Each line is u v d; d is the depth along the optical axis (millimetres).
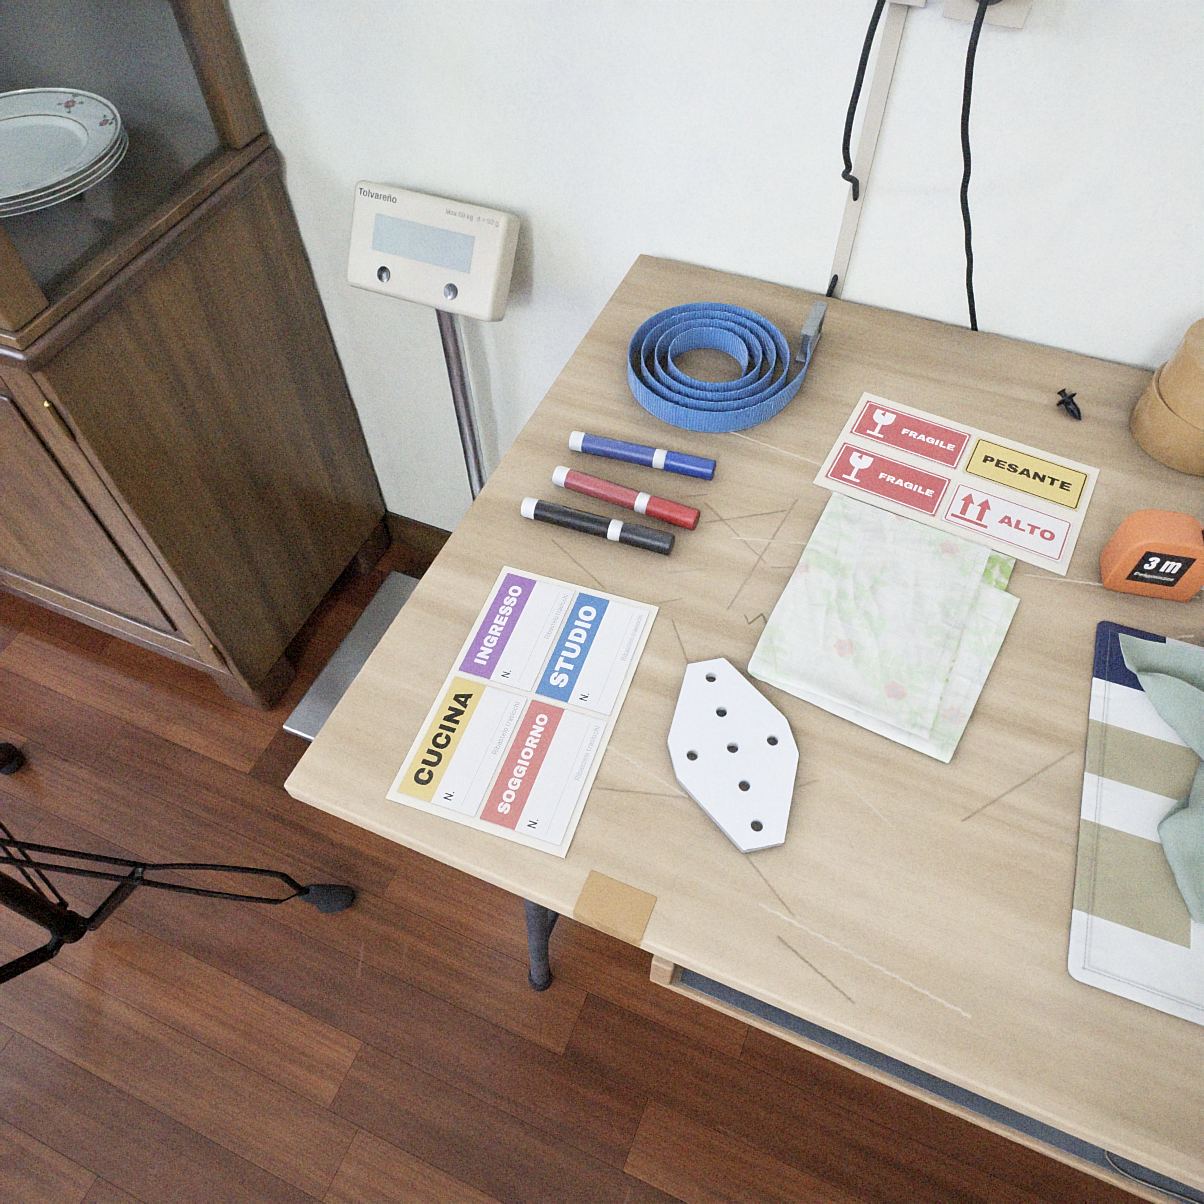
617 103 917
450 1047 1241
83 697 1576
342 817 649
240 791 1467
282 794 1463
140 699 1571
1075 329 906
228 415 1209
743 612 728
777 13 796
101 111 1071
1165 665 679
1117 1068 533
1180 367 768
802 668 689
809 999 559
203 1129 1190
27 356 900
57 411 982
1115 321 884
